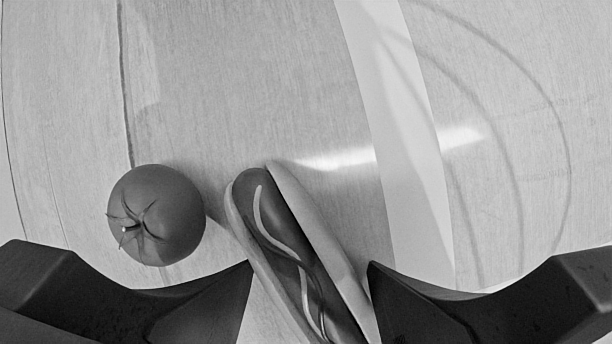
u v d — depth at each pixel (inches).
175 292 2.57
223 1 5.38
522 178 4.89
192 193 4.81
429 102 5.05
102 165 6.19
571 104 4.54
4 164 6.69
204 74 5.58
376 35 5.04
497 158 4.94
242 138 5.60
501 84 4.78
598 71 4.32
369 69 5.13
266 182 4.52
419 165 5.18
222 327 3.42
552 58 4.51
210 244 5.92
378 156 5.27
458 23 4.78
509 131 4.85
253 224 4.48
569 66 4.46
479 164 5.01
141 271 6.31
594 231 4.67
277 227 4.42
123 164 6.08
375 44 5.07
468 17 4.73
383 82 5.12
